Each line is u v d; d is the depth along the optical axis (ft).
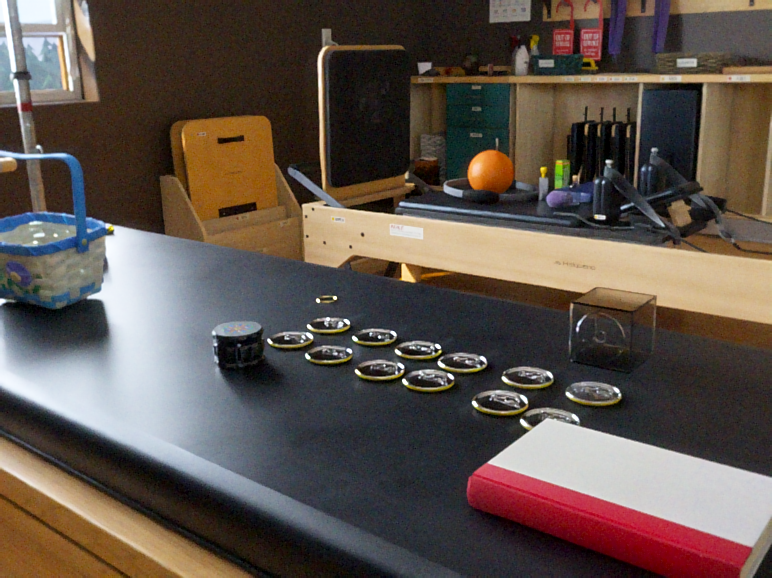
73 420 2.873
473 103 15.338
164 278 4.676
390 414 2.813
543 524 2.074
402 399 2.935
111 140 12.055
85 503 2.714
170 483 2.501
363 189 11.270
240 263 4.982
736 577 1.789
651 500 2.060
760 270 7.257
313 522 2.177
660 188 9.344
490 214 9.017
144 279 4.665
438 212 9.461
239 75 13.683
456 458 2.494
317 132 15.283
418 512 2.203
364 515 2.195
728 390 2.945
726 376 3.072
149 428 2.752
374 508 2.228
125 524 2.584
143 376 3.213
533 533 2.094
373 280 4.524
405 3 16.651
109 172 12.108
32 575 3.048
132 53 12.105
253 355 3.252
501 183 9.651
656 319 10.549
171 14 12.511
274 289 4.394
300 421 2.776
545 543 2.050
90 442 2.779
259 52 13.936
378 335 3.582
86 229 4.064
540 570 1.943
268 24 13.995
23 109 6.832
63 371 3.287
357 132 10.807
